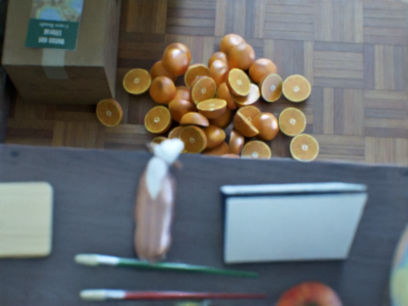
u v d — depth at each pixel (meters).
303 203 0.718
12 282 0.813
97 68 1.732
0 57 1.880
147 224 0.763
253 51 1.957
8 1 1.924
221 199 0.842
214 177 0.850
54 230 0.831
